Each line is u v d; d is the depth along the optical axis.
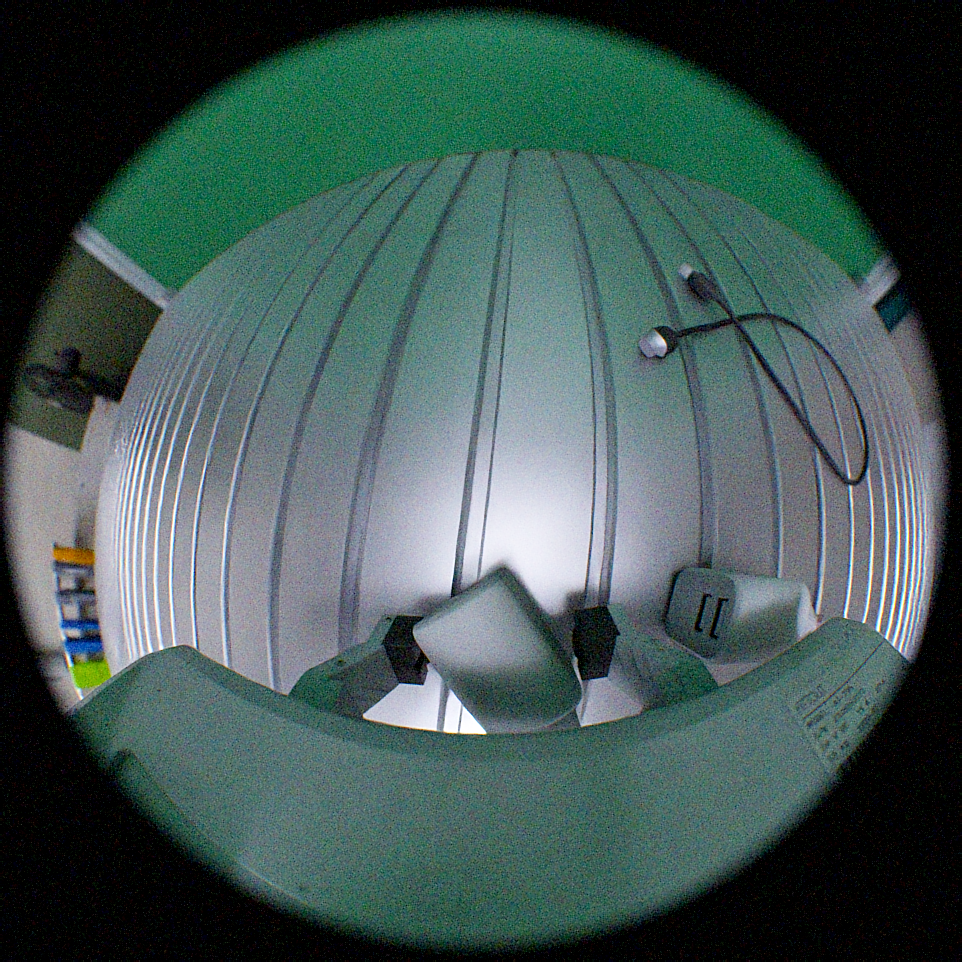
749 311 0.112
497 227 0.155
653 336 0.107
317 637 0.114
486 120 0.161
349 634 0.120
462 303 0.140
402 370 0.136
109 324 0.376
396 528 0.119
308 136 0.145
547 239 0.145
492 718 0.057
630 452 0.110
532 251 0.144
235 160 0.127
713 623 0.061
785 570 0.082
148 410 0.219
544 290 0.134
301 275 0.184
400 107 0.132
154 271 0.260
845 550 0.068
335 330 0.161
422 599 0.111
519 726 0.055
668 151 0.135
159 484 0.170
